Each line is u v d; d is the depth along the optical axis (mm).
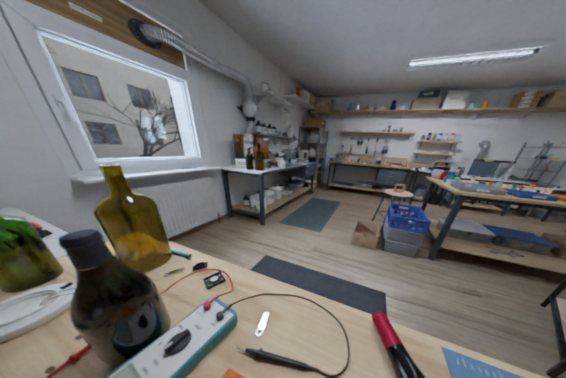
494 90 2633
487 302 1073
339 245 1612
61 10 815
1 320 284
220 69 1481
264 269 1238
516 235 1434
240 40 1728
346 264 1351
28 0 739
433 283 1205
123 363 230
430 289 1149
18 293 347
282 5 1317
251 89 1836
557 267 1208
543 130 2603
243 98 1930
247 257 1364
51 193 892
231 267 454
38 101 802
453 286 1188
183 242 1514
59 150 886
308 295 382
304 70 2406
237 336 293
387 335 277
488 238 1584
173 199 1364
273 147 2710
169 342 245
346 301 1017
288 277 1176
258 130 2113
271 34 1668
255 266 1265
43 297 328
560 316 891
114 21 969
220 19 1497
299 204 2700
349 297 1045
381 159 3563
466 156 3054
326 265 1325
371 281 1189
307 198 3044
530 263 1237
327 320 329
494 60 1850
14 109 755
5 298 335
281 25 1535
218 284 396
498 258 1276
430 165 3286
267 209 2037
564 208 1051
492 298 1105
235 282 406
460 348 294
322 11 1352
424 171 2883
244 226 1874
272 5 1322
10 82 734
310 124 3321
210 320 290
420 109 2833
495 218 2589
